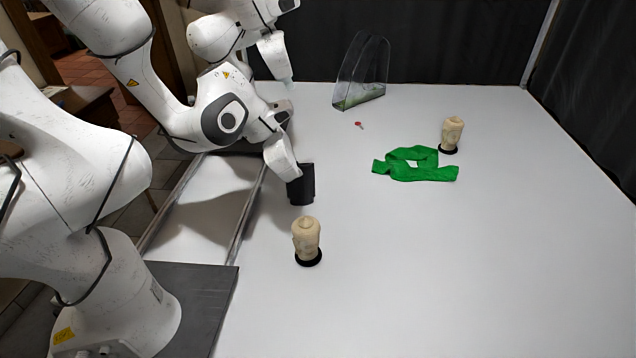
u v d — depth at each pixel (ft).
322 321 2.135
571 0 3.927
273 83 5.164
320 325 2.114
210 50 3.001
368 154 3.599
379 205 2.969
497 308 2.181
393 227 2.759
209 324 2.044
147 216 6.689
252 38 3.276
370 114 4.311
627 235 2.644
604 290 2.269
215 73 2.077
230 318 2.162
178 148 2.273
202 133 2.007
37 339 4.768
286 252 2.576
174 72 8.862
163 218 2.854
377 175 3.308
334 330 2.087
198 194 3.134
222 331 2.096
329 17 4.610
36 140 1.221
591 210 2.870
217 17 3.012
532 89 4.672
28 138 1.212
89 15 1.554
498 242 2.614
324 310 2.194
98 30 1.596
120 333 1.710
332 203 3.001
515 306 2.190
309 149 3.697
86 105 4.670
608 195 3.015
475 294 2.264
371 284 2.340
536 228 2.720
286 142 2.679
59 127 1.269
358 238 2.673
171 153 8.457
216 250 2.605
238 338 2.059
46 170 1.236
